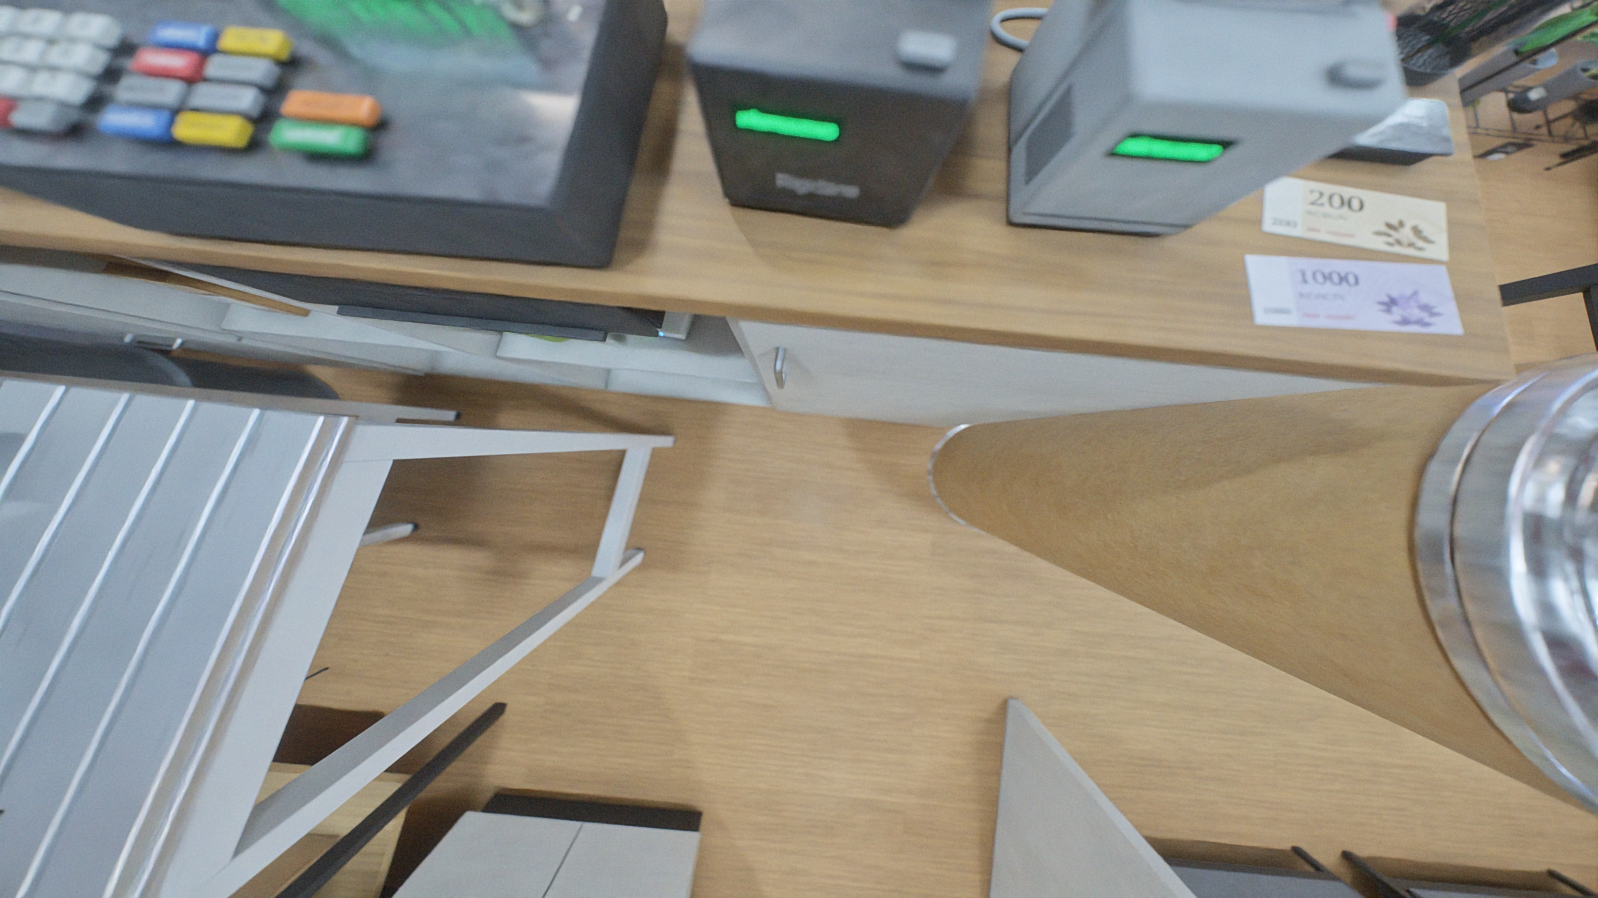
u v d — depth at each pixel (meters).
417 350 0.977
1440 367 0.218
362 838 0.641
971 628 1.032
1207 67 0.139
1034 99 0.209
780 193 0.204
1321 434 0.329
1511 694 0.216
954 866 0.930
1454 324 0.223
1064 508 0.566
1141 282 0.224
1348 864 0.951
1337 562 0.284
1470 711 0.241
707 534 1.061
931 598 1.044
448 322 0.330
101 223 0.215
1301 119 0.144
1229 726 1.003
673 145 0.234
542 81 0.164
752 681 0.995
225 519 0.249
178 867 0.242
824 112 0.151
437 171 0.154
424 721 0.412
